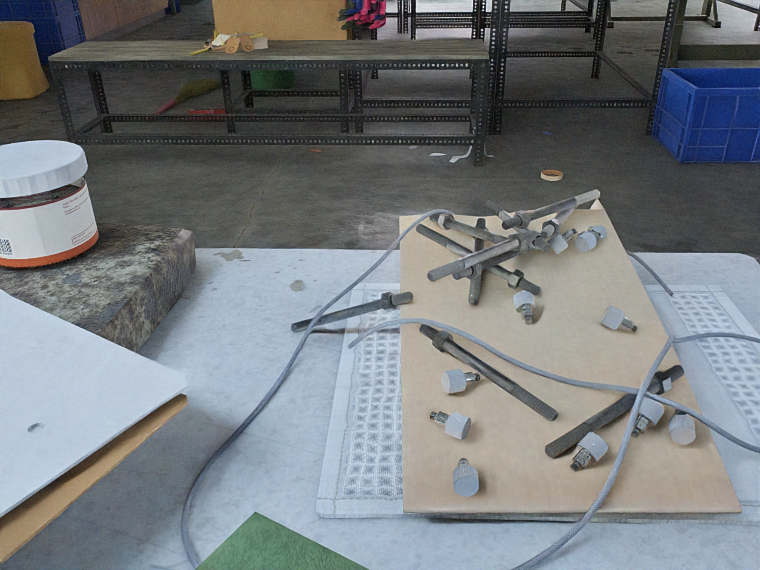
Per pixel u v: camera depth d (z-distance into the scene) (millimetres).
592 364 342
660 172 2830
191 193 2695
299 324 418
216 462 325
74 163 413
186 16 7005
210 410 359
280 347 409
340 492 303
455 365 345
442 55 2712
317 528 290
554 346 354
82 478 262
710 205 2519
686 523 290
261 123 3543
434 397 328
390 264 501
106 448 277
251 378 382
